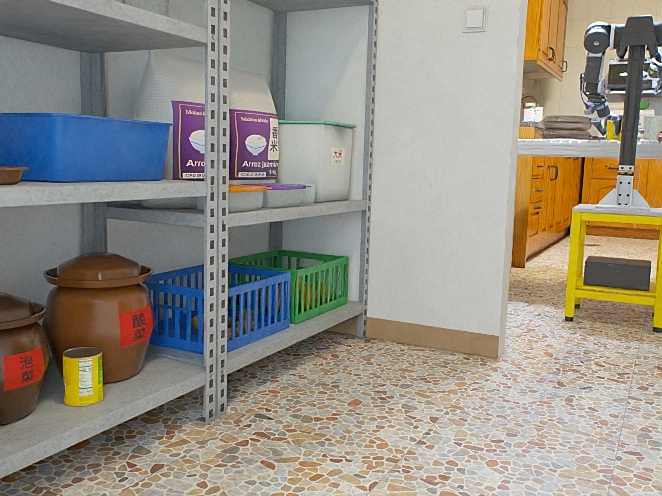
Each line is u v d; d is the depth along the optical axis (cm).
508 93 209.2
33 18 125.2
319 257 237.4
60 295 142.2
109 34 139.4
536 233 441.8
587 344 239.3
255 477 132.6
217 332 159.3
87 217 171.1
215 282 156.4
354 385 188.3
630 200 266.5
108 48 158.2
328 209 205.5
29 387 124.1
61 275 143.4
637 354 228.4
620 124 308.6
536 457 145.6
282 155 214.7
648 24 260.1
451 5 214.7
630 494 130.5
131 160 140.7
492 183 214.4
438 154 221.7
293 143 212.3
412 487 130.5
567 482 134.6
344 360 211.4
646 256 483.0
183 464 137.3
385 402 175.8
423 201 225.8
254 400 174.4
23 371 121.5
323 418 163.7
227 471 134.8
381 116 229.8
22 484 127.4
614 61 598.7
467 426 161.5
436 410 171.2
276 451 144.6
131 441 147.6
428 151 223.2
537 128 414.5
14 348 120.6
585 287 270.7
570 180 558.1
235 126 188.5
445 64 217.6
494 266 216.8
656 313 258.7
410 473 136.3
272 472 134.9
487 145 213.9
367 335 239.8
